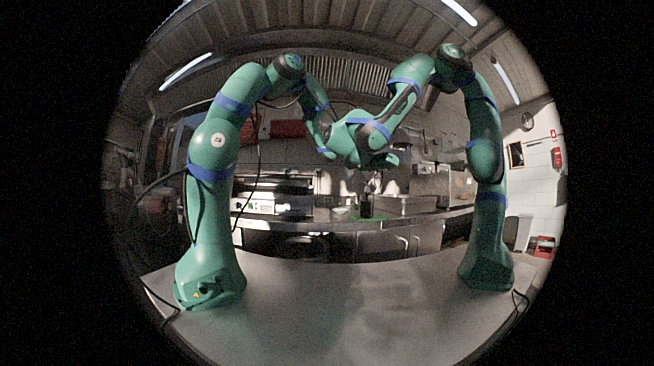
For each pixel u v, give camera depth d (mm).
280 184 656
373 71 1060
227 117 244
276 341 106
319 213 759
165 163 859
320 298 245
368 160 478
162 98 630
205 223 186
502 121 1037
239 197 566
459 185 677
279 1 343
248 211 542
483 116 192
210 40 454
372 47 889
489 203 198
